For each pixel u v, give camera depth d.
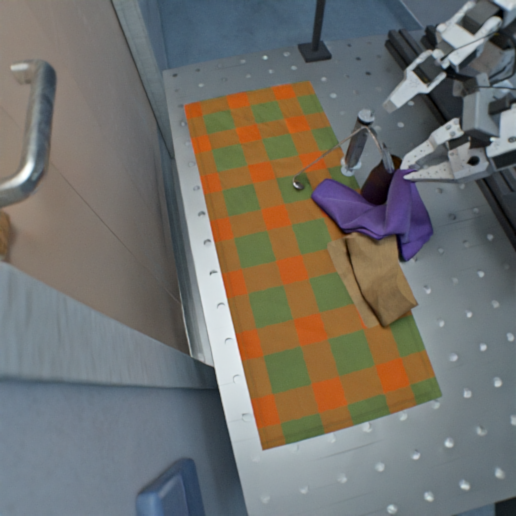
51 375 0.162
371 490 0.373
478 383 0.414
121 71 0.798
